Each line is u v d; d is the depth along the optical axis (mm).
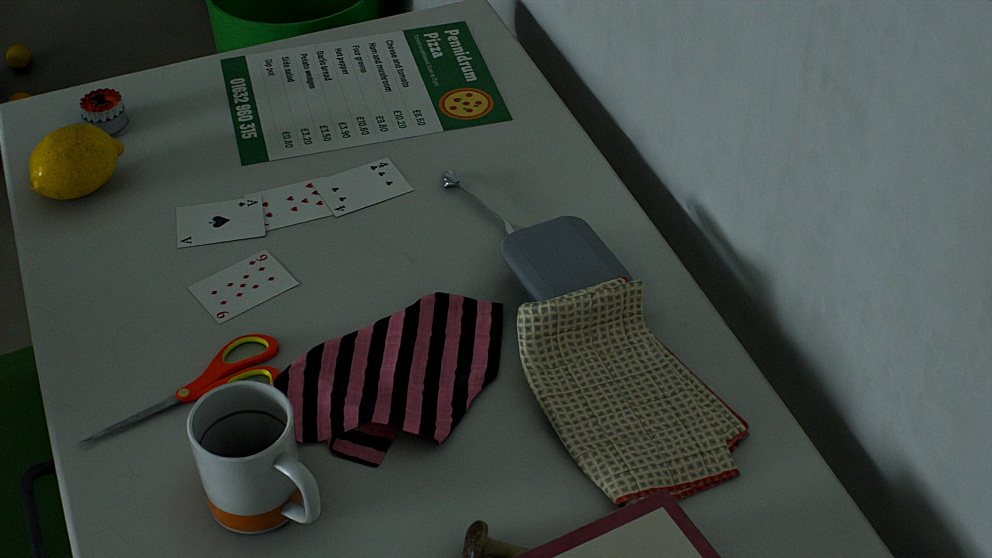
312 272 1269
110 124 1422
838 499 1061
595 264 1216
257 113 1462
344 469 1090
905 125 942
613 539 969
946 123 895
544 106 1469
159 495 1069
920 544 1057
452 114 1457
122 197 1356
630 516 985
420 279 1261
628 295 1165
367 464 1092
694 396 1133
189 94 1493
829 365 1137
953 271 929
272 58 1544
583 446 1088
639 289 1168
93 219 1330
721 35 1177
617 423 1103
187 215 1332
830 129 1042
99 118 1416
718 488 1072
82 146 1315
